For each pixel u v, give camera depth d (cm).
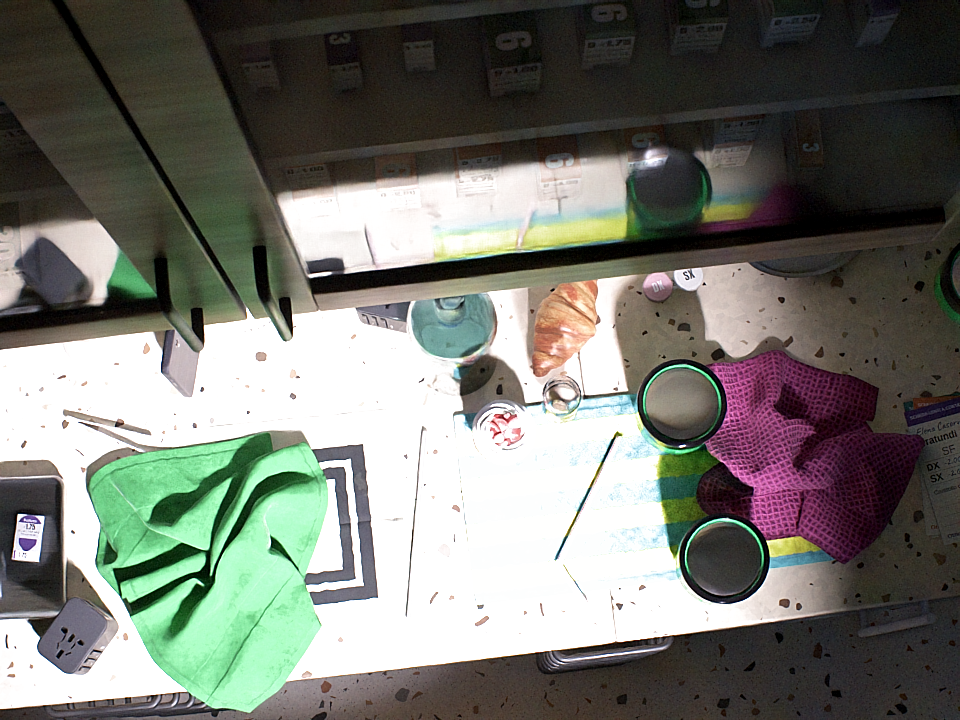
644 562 163.7
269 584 162.6
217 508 164.1
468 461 166.2
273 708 247.2
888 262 170.9
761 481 160.9
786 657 248.1
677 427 158.7
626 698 247.1
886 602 162.9
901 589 163.2
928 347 168.8
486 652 162.3
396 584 163.8
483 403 167.9
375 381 168.5
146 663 162.3
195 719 246.9
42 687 161.8
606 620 162.9
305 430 167.4
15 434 167.6
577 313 166.0
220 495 164.4
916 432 166.3
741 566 159.3
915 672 247.3
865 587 163.3
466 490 165.5
